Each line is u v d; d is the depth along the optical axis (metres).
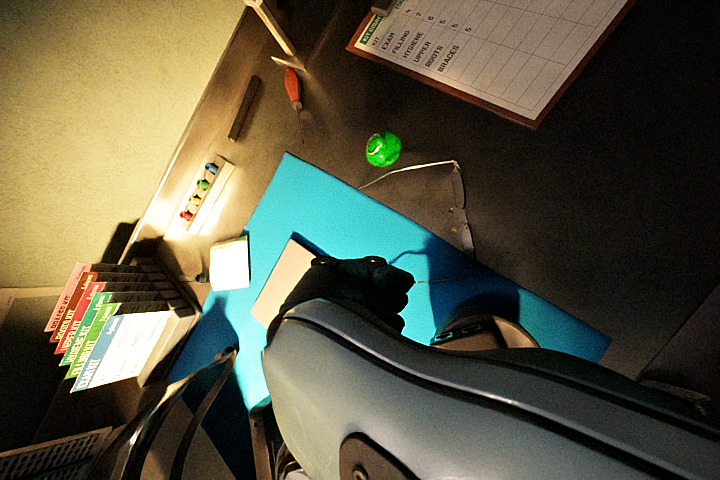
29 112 0.320
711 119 0.212
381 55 0.338
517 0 0.279
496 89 0.277
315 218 0.353
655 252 0.216
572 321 0.232
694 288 0.205
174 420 0.416
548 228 0.248
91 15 0.317
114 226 0.467
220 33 0.436
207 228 0.437
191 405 0.405
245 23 0.399
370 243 0.317
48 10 0.291
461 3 0.303
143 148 0.437
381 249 0.311
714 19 0.218
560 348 0.232
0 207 0.344
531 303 0.246
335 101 0.363
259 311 0.355
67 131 0.355
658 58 0.230
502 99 0.274
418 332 0.283
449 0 0.310
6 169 0.330
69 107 0.344
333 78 0.369
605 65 0.245
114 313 0.353
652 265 0.216
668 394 0.680
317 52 0.386
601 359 0.222
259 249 0.386
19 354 0.458
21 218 0.366
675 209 0.214
